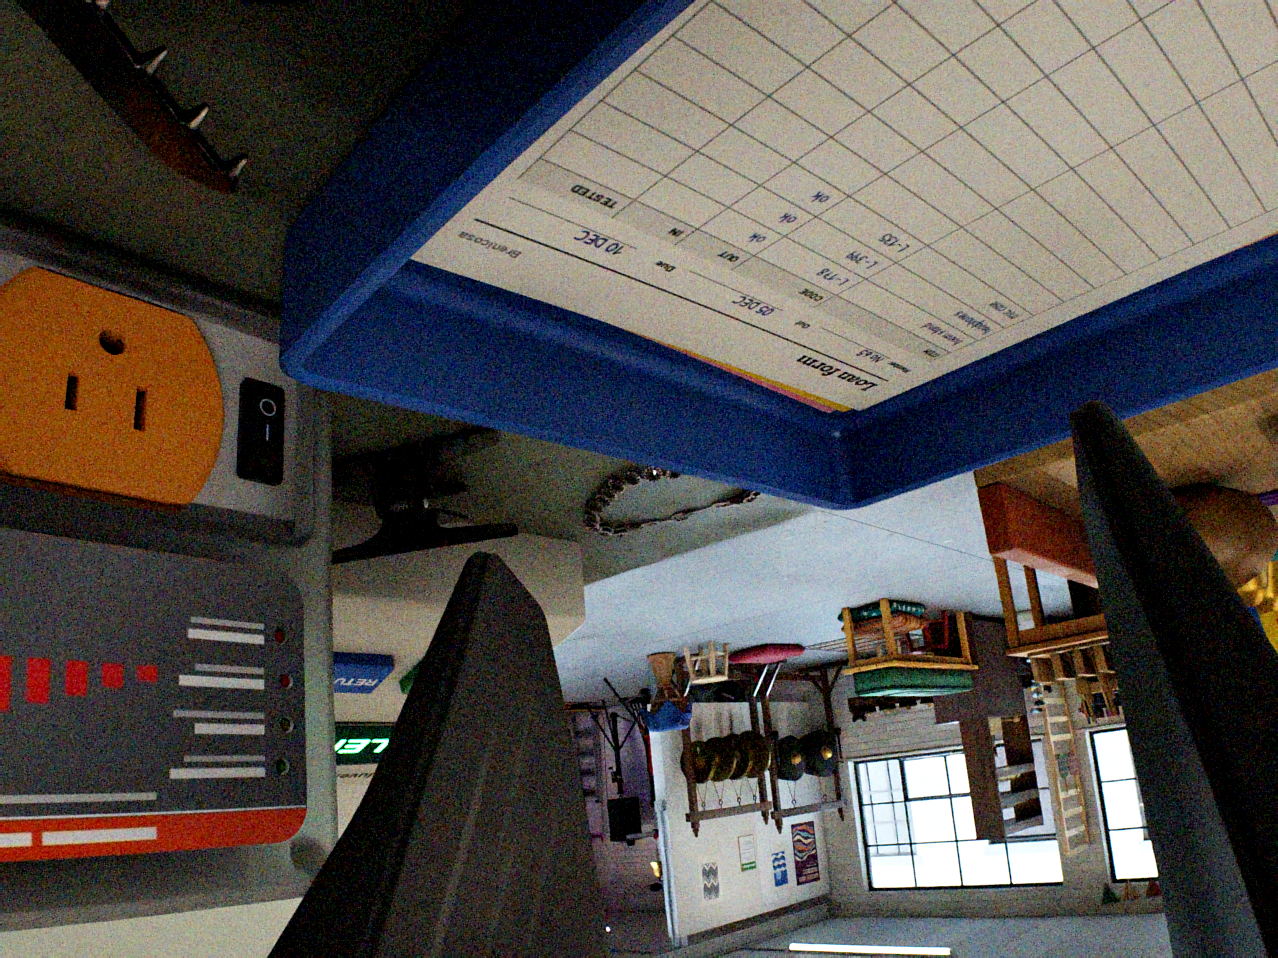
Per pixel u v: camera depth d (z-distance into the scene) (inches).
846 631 230.80
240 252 6.54
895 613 226.79
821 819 354.46
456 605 3.43
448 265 6.50
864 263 6.93
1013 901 296.35
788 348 8.29
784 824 336.16
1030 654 121.95
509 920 3.22
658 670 280.28
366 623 12.62
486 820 3.21
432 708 3.13
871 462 10.36
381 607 12.39
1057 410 8.73
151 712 5.69
